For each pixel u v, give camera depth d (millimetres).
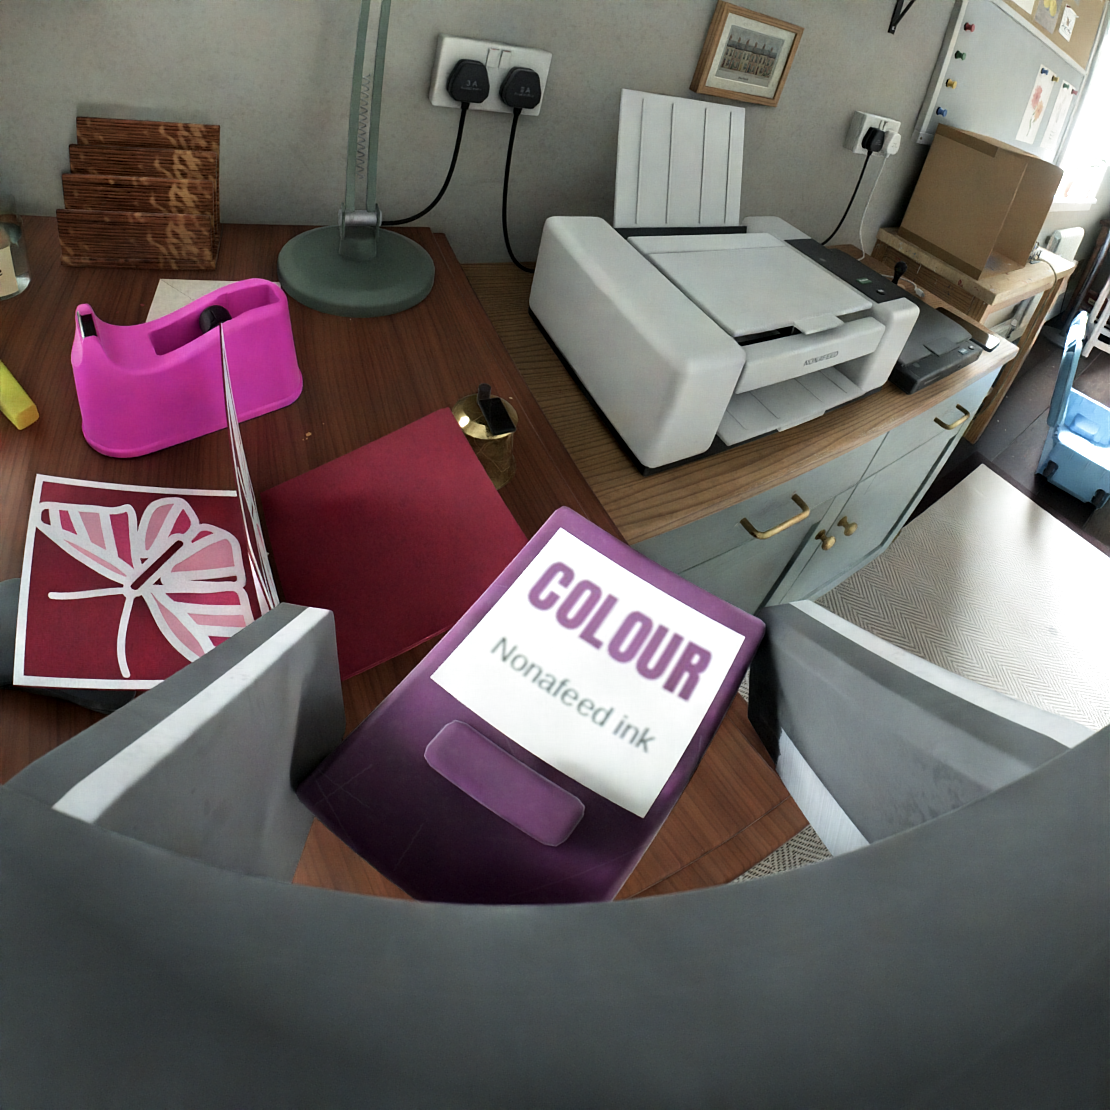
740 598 757
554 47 764
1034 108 1757
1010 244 1474
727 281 644
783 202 1164
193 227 448
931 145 1340
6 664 93
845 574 1058
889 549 1294
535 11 728
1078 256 3225
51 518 170
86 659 122
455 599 244
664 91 894
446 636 52
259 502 280
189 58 509
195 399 296
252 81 560
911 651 983
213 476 280
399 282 533
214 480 278
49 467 213
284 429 342
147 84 488
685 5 853
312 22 577
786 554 771
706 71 896
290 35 568
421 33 656
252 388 335
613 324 551
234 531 249
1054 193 1376
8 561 146
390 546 267
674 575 65
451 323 534
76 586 150
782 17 971
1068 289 3429
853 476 746
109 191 406
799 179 1165
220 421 314
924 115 1328
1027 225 1436
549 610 58
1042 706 813
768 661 59
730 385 515
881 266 1271
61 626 126
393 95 665
